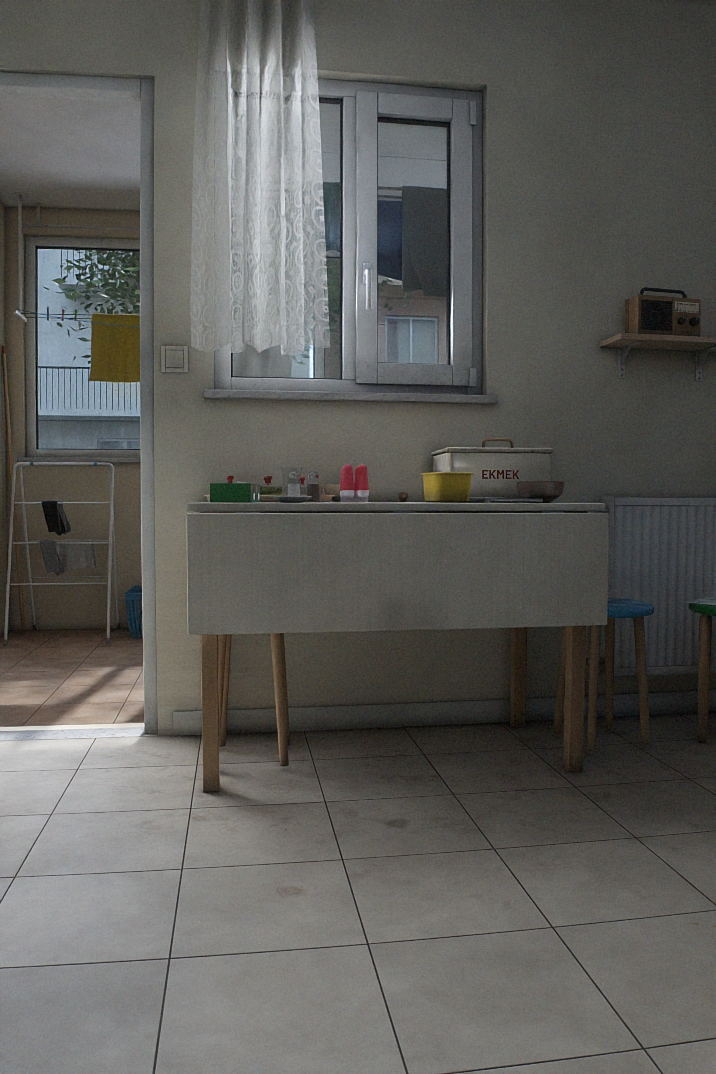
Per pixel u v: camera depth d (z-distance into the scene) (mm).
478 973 1265
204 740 2064
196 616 1976
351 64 2559
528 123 2657
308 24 2532
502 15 2626
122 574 4725
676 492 2802
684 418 2793
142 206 2503
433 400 2618
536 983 1236
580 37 2670
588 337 2725
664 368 2772
